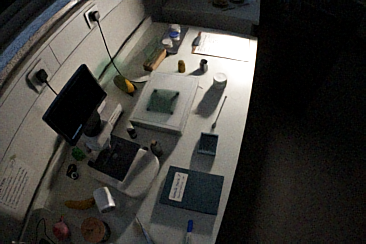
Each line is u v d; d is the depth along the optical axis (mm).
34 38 495
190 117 948
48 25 530
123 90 1027
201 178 787
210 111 957
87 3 747
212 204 731
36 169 750
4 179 577
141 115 910
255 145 1823
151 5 1375
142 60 1173
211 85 1036
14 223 622
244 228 1463
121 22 1108
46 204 769
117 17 1055
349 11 968
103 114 902
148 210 749
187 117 918
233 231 1461
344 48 2501
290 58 1555
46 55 639
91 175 836
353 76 2186
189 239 672
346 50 2476
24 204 686
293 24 1307
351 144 1704
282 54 1568
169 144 887
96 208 760
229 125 912
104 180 764
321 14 1090
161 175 819
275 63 1681
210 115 946
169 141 895
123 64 1171
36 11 591
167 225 715
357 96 2010
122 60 1175
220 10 1424
